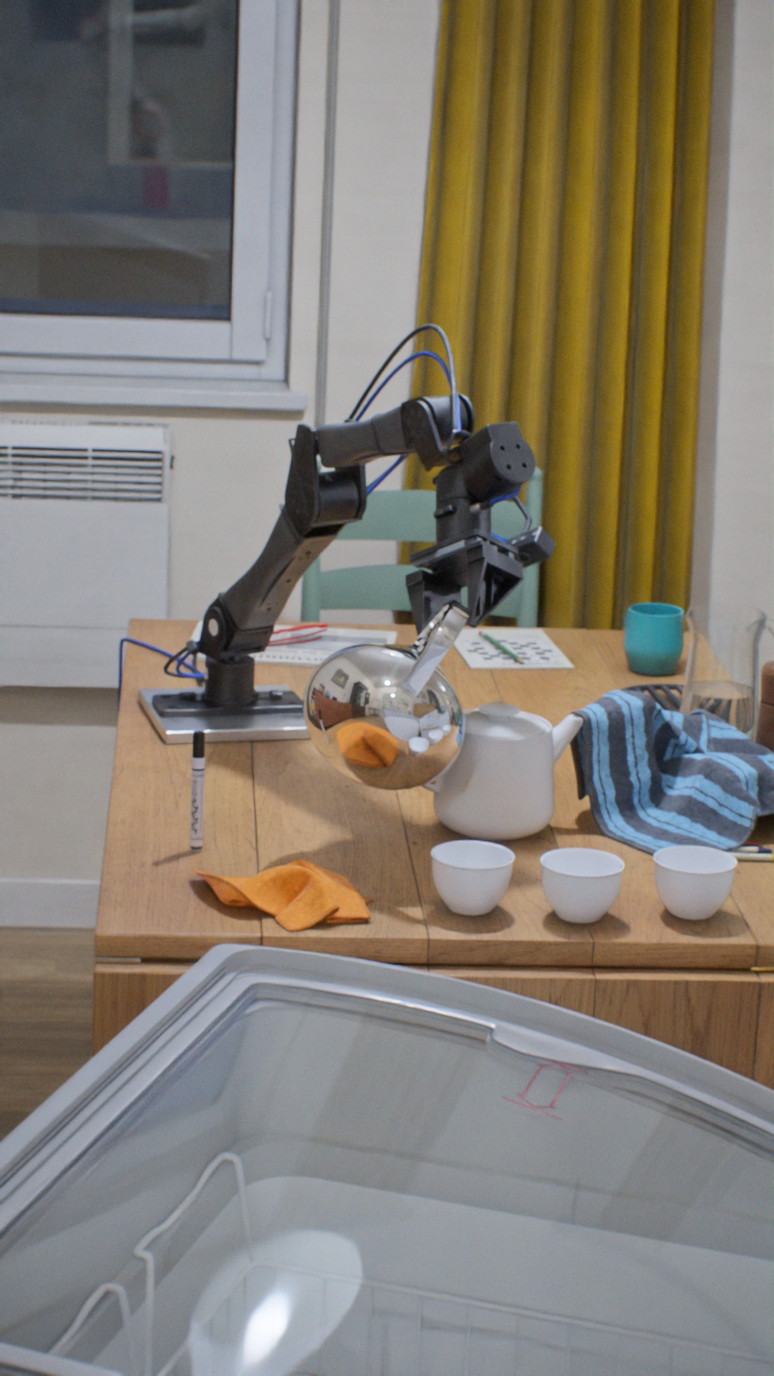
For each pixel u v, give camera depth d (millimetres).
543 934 2812
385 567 4376
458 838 3098
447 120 4395
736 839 3090
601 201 4426
